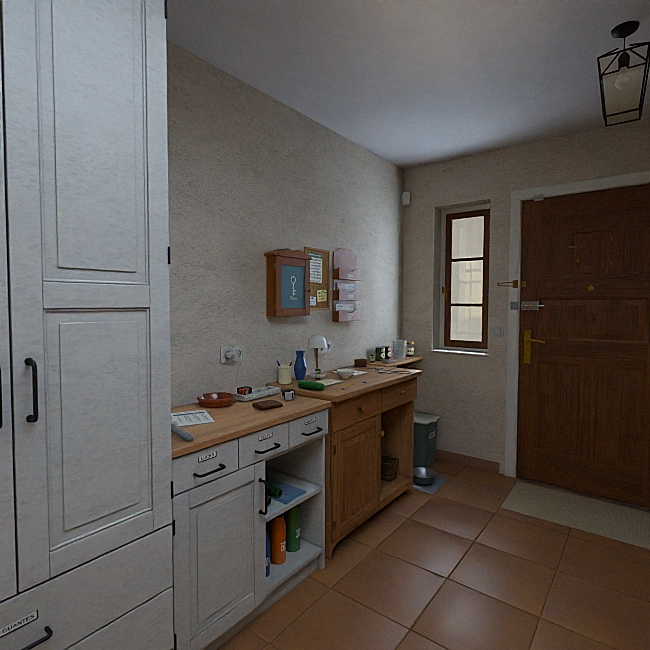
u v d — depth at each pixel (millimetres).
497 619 1756
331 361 2902
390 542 2319
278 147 2433
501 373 3224
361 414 2320
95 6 1044
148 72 1153
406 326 3702
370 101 2428
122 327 1121
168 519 1242
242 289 2249
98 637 1092
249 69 2098
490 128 2800
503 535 2391
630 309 2725
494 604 1844
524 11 1675
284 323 2516
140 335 1165
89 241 1049
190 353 2004
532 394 3097
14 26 911
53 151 984
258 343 2353
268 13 1691
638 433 2724
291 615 1776
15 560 941
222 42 1880
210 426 1626
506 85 2246
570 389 2948
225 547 1563
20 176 927
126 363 1132
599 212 2809
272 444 1742
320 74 2142
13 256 921
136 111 1138
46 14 964
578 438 2926
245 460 1626
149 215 1168
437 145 3105
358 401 2292
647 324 2674
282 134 2456
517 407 3173
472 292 3506
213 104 2067
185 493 1414
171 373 1927
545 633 1683
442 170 3457
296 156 2558
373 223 3289
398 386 2658
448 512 2651
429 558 2174
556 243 2970
